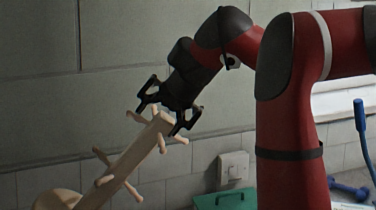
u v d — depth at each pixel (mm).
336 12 856
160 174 1662
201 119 1687
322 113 1852
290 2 1725
